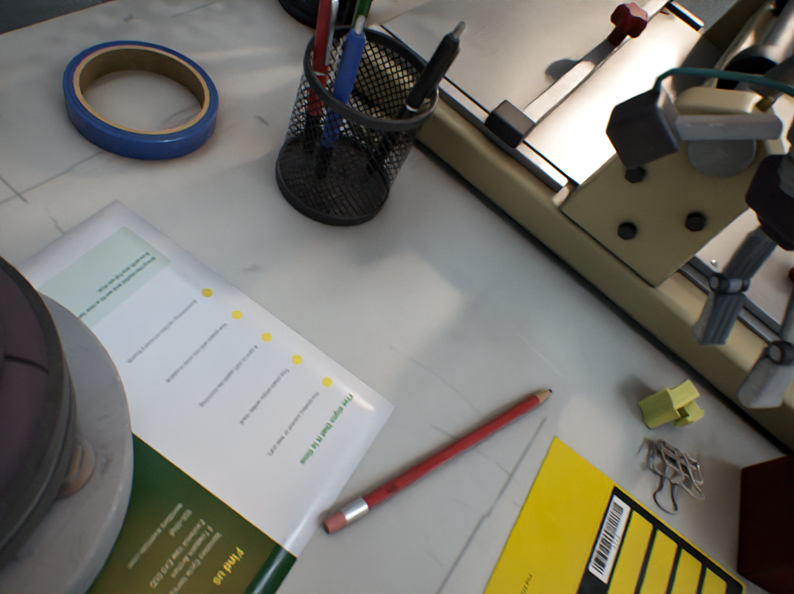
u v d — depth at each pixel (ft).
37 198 1.072
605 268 1.371
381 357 1.148
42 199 1.075
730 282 1.018
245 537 0.899
